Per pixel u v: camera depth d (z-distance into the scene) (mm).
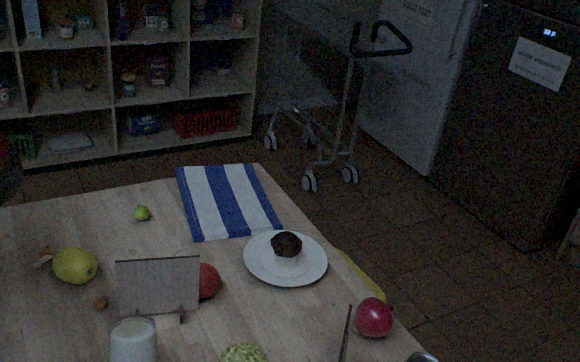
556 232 2831
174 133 3384
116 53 3195
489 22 2711
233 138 3509
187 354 960
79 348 946
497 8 2654
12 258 1120
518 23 2564
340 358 798
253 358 876
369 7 3956
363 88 2825
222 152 3418
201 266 1056
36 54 2980
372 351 1012
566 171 2545
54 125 3241
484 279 2621
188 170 1462
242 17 3126
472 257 2762
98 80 3172
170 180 1440
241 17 3121
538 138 2576
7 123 3047
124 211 1301
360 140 3778
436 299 2462
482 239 2909
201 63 3502
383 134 3633
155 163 3215
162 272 962
